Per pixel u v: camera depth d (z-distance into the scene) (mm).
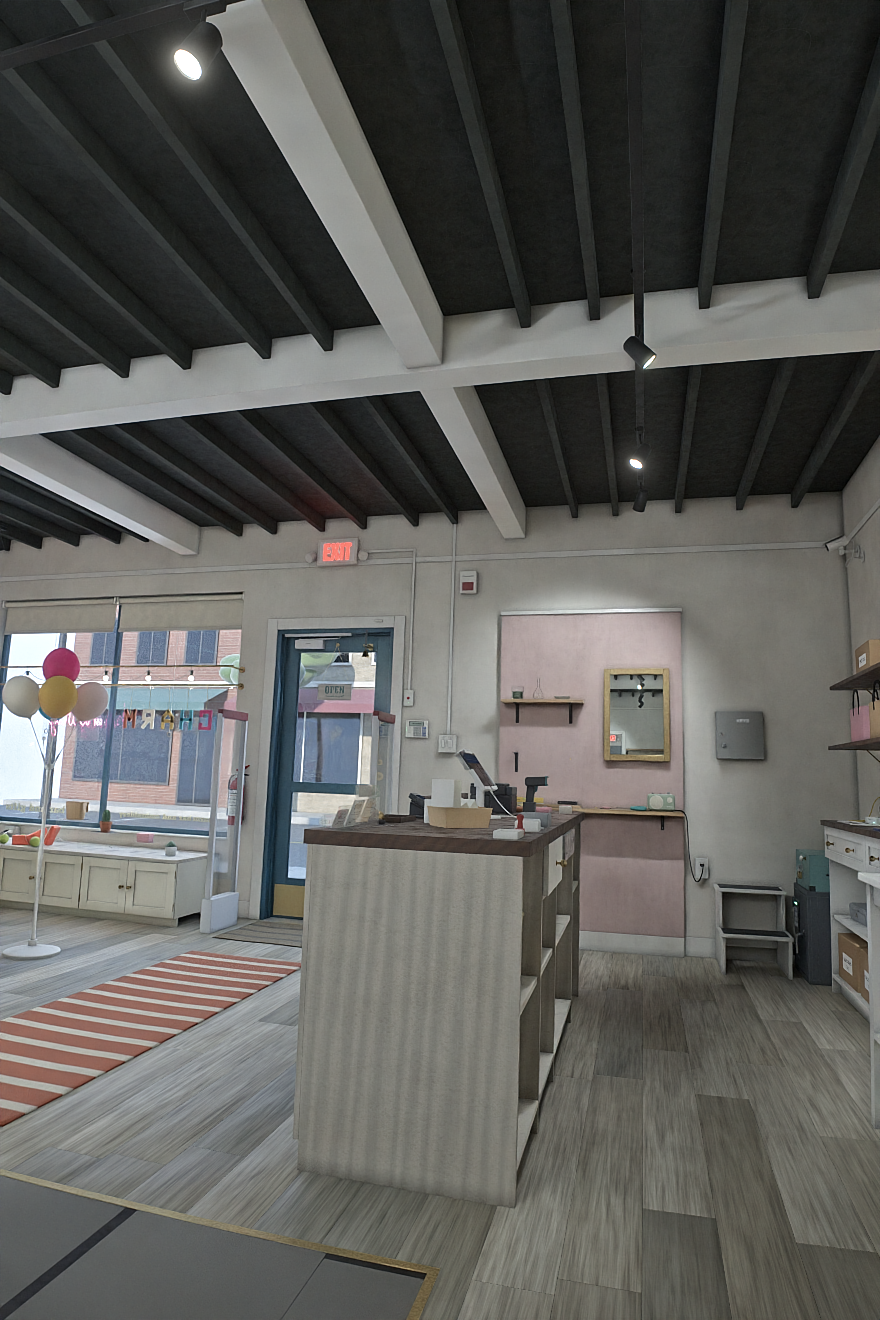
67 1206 1759
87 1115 2245
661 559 5094
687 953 4651
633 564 5137
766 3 1774
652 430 4130
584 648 5084
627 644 5017
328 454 4595
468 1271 1591
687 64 1957
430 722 5317
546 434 4231
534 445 4378
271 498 5376
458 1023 1953
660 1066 2825
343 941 2065
